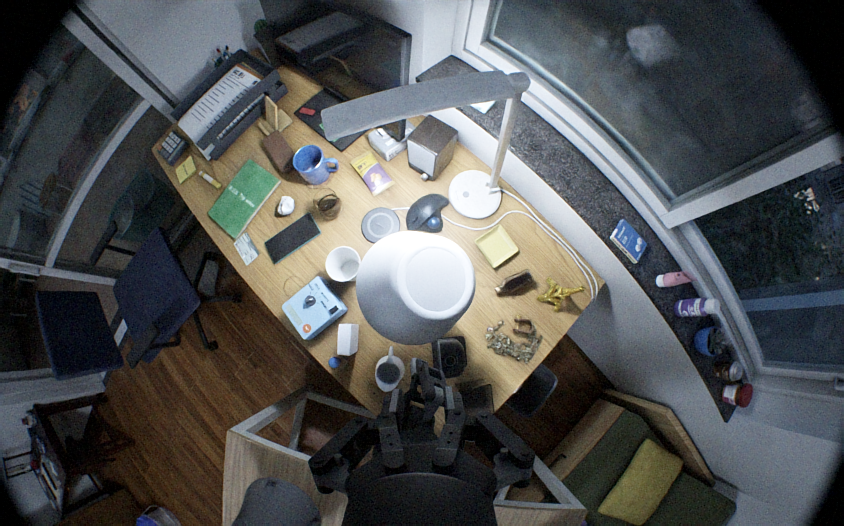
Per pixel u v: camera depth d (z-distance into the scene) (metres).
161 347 0.992
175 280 1.069
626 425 1.140
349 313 0.806
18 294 1.503
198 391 1.517
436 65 0.679
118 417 1.488
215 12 0.632
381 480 0.126
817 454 0.224
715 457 0.865
